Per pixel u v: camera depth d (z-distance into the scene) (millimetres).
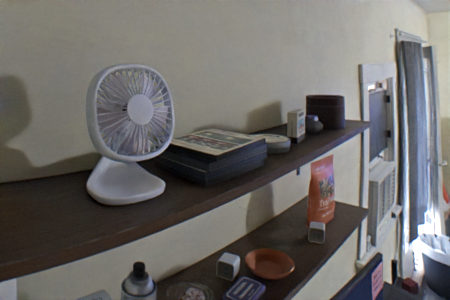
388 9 2127
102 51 605
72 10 578
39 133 506
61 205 394
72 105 551
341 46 1379
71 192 440
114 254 550
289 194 956
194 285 582
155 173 537
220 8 844
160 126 457
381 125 1801
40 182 470
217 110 783
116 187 455
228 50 841
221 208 747
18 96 495
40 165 498
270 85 950
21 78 503
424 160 2294
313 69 1156
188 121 717
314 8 1230
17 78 499
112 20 629
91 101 427
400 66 2117
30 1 531
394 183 1707
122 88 466
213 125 767
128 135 443
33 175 488
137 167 503
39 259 273
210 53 795
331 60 1282
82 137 553
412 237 1849
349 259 1260
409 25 2682
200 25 786
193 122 726
